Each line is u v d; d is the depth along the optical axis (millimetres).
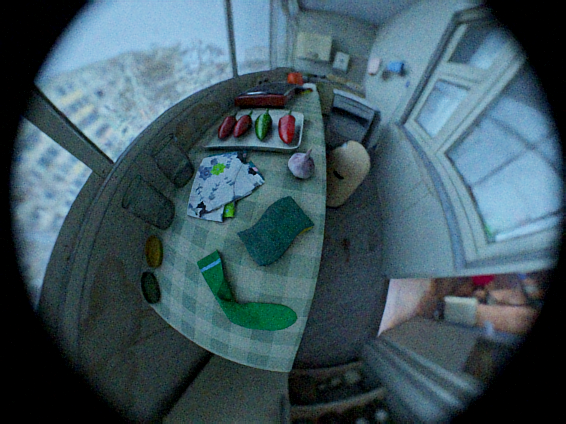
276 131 341
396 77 509
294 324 122
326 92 1640
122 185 83
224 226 205
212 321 104
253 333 105
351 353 335
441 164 354
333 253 969
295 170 237
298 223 189
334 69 1361
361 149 683
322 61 1256
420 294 526
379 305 627
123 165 79
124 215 89
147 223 167
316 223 217
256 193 241
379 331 428
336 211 1166
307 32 687
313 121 397
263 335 105
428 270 301
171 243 168
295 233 182
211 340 75
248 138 322
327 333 541
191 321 89
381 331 420
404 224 736
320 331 562
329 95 1683
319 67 1409
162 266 135
